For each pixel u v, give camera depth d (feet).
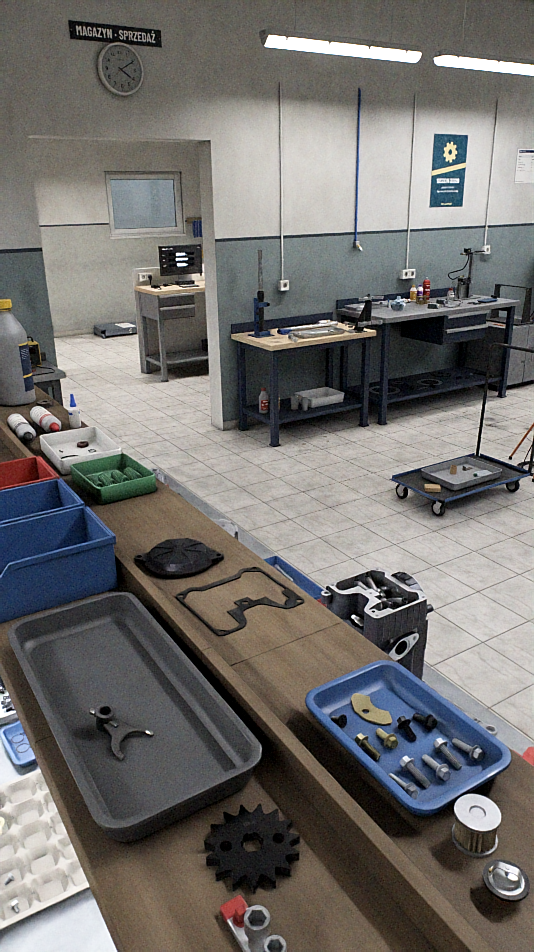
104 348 30.134
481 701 8.690
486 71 20.105
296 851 1.610
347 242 19.361
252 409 18.645
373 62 18.079
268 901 1.522
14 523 2.811
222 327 18.105
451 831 1.680
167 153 32.907
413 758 1.884
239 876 1.553
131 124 15.376
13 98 14.024
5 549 2.824
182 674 2.172
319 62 17.284
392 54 15.728
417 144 19.604
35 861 3.330
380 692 2.137
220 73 16.070
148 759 1.898
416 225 20.468
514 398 21.565
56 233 31.372
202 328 26.447
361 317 17.866
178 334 25.999
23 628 2.381
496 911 1.491
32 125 14.352
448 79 19.488
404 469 16.125
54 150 30.288
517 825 1.693
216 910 1.504
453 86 19.651
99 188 31.761
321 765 1.755
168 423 19.797
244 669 2.274
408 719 1.971
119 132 15.294
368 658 2.317
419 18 18.404
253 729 1.982
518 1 19.947
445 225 21.057
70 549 2.602
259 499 14.676
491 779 1.828
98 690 2.170
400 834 1.675
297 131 17.537
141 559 2.924
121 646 2.382
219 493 15.005
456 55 16.621
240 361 18.332
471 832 1.596
